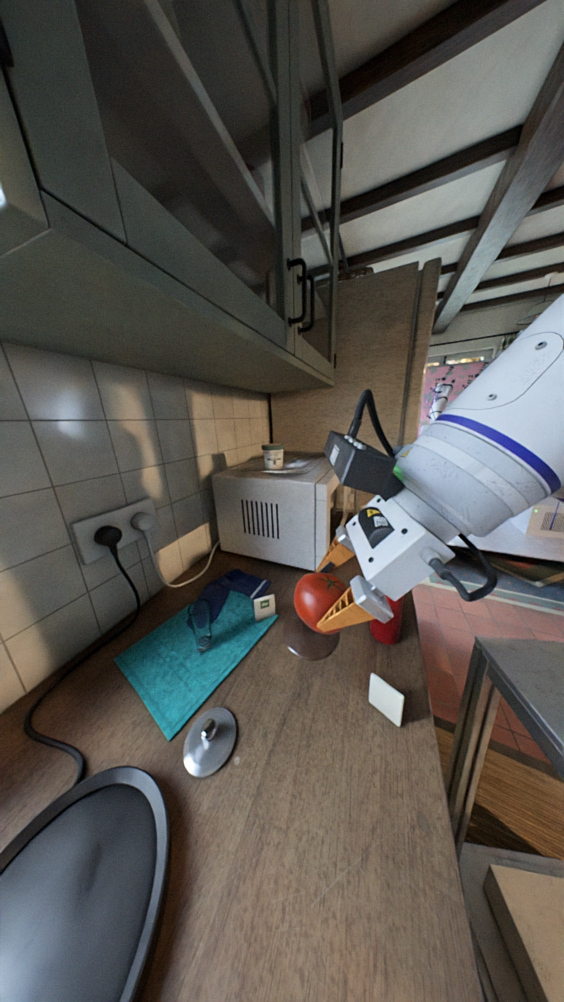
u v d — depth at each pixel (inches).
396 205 63.39
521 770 36.27
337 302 34.29
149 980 7.83
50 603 16.15
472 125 48.02
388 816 10.35
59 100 6.02
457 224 70.09
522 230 75.42
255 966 7.90
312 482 22.66
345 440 7.23
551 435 5.91
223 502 27.65
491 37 38.02
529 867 25.97
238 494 26.44
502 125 48.50
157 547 23.35
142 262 7.94
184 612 20.96
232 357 17.49
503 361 7.02
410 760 11.87
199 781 11.44
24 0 5.53
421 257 84.06
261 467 27.37
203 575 26.08
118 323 11.21
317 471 27.20
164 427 23.04
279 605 21.50
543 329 6.54
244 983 7.71
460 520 6.94
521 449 6.11
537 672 17.05
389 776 11.39
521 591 70.20
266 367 21.16
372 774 11.45
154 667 16.43
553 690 16.00
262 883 9.08
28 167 5.58
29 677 15.59
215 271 11.04
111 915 8.42
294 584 24.12
